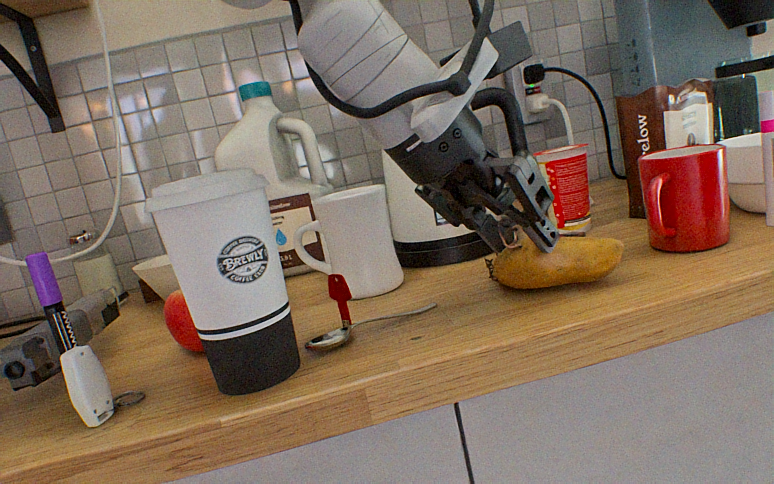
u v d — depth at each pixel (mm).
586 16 978
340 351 452
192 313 401
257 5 351
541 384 458
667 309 417
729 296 424
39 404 480
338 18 357
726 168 495
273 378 410
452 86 346
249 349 398
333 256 594
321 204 571
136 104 889
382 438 444
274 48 906
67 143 883
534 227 447
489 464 464
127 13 863
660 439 488
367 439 442
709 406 490
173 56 884
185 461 379
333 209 566
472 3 443
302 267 775
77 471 368
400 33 382
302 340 500
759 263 443
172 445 376
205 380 455
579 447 476
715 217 495
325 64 376
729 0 695
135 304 831
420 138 365
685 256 502
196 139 914
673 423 487
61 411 453
